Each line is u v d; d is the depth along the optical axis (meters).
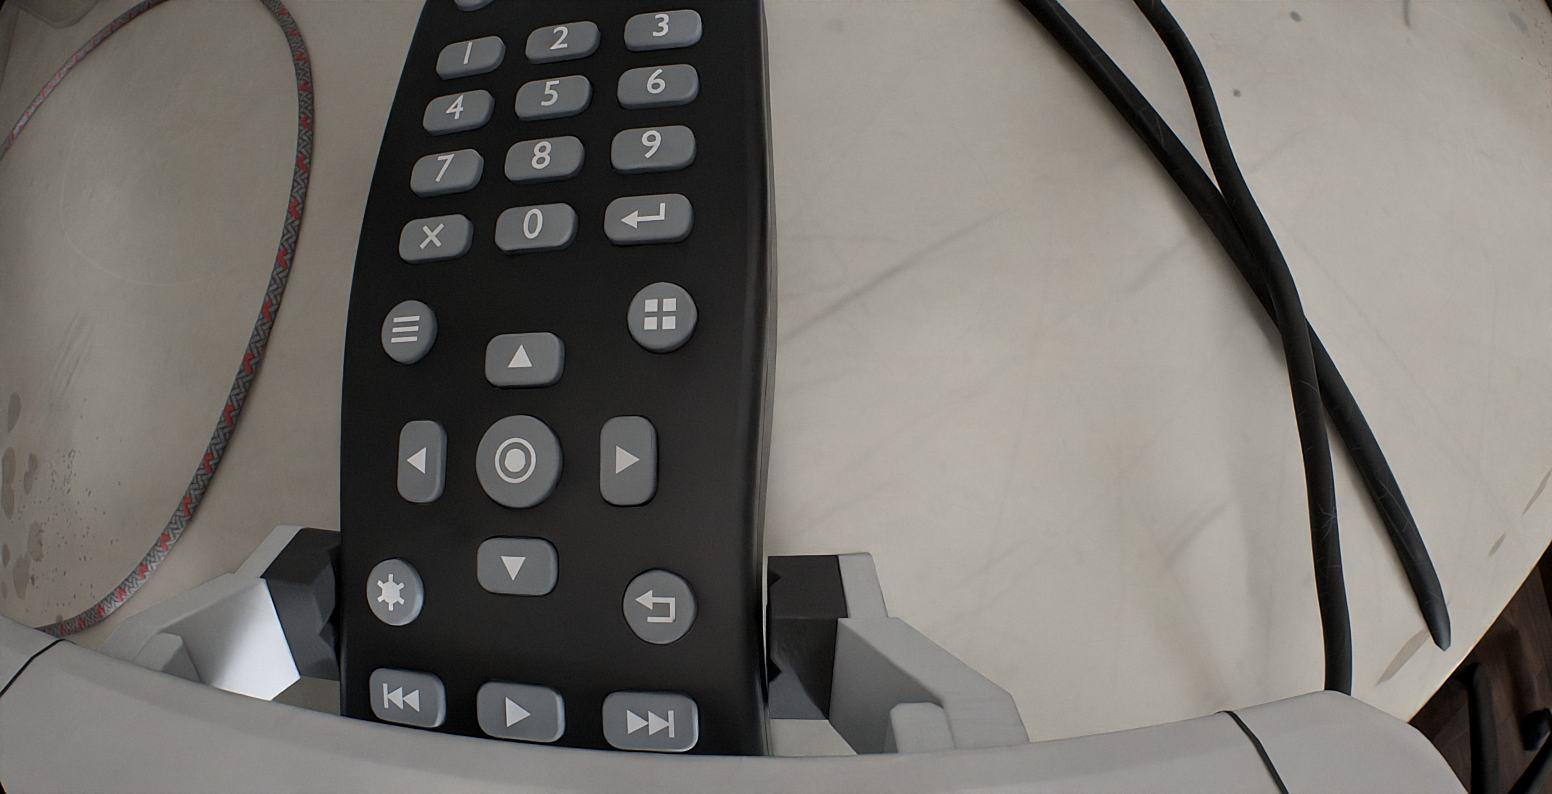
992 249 0.131
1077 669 0.115
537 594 0.093
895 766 0.060
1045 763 0.059
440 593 0.094
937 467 0.123
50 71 0.166
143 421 0.132
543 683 0.093
